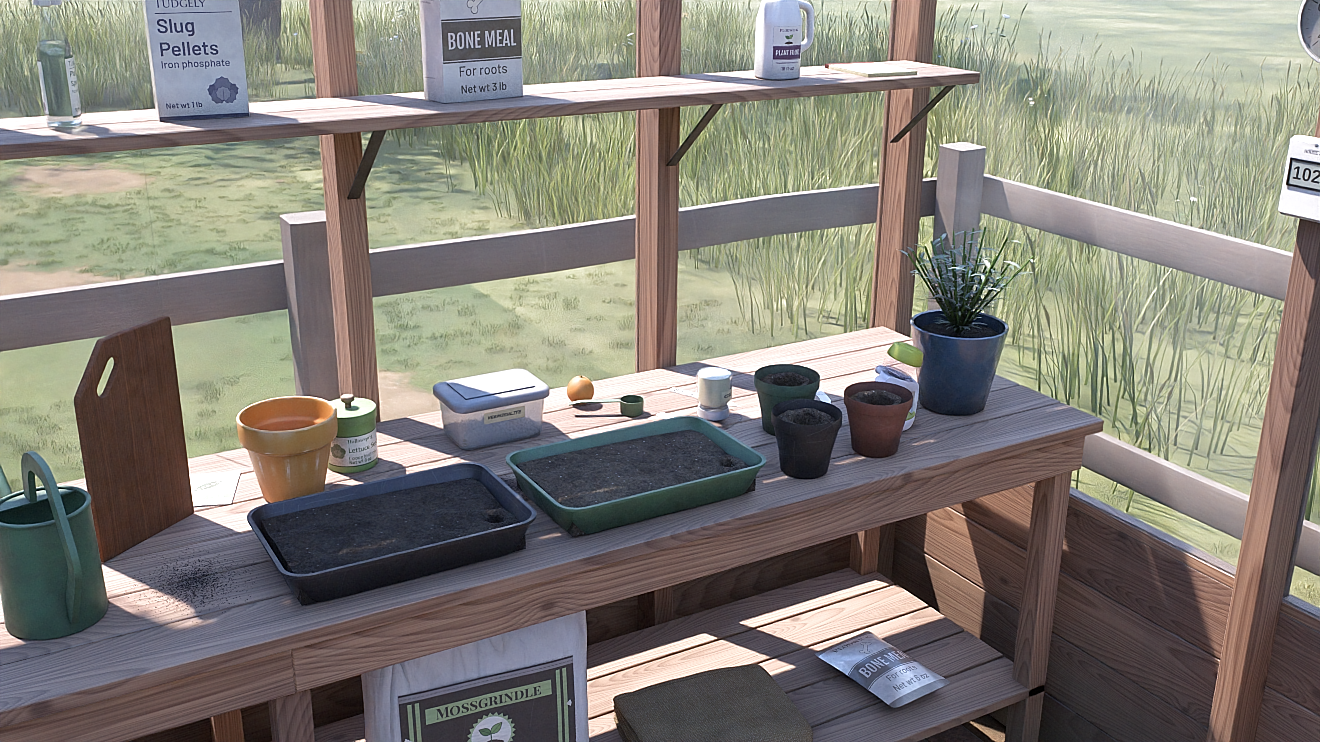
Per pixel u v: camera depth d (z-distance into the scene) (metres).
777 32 2.224
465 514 1.779
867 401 2.117
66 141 1.645
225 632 1.576
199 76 1.781
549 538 1.815
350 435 1.991
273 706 1.639
